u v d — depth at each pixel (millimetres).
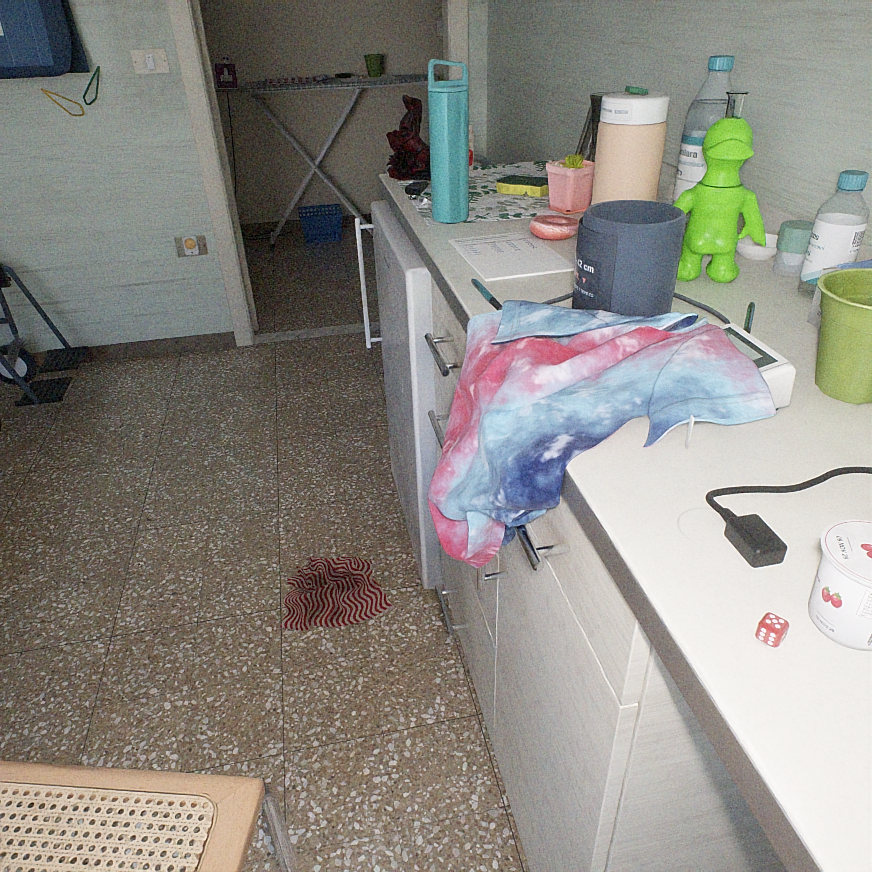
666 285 818
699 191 932
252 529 1971
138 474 2220
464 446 812
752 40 1160
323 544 1907
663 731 638
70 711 1479
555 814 881
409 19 4019
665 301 832
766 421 680
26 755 1395
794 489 581
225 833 803
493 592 1073
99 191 2602
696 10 1300
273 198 4389
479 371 821
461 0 2498
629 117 904
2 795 849
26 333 2824
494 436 717
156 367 2873
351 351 2945
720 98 1265
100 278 2768
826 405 703
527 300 967
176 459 2287
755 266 1055
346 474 2185
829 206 1042
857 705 411
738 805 747
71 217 2629
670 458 632
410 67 4152
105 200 2622
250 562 1855
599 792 695
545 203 1403
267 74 4022
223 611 1708
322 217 4184
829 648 447
